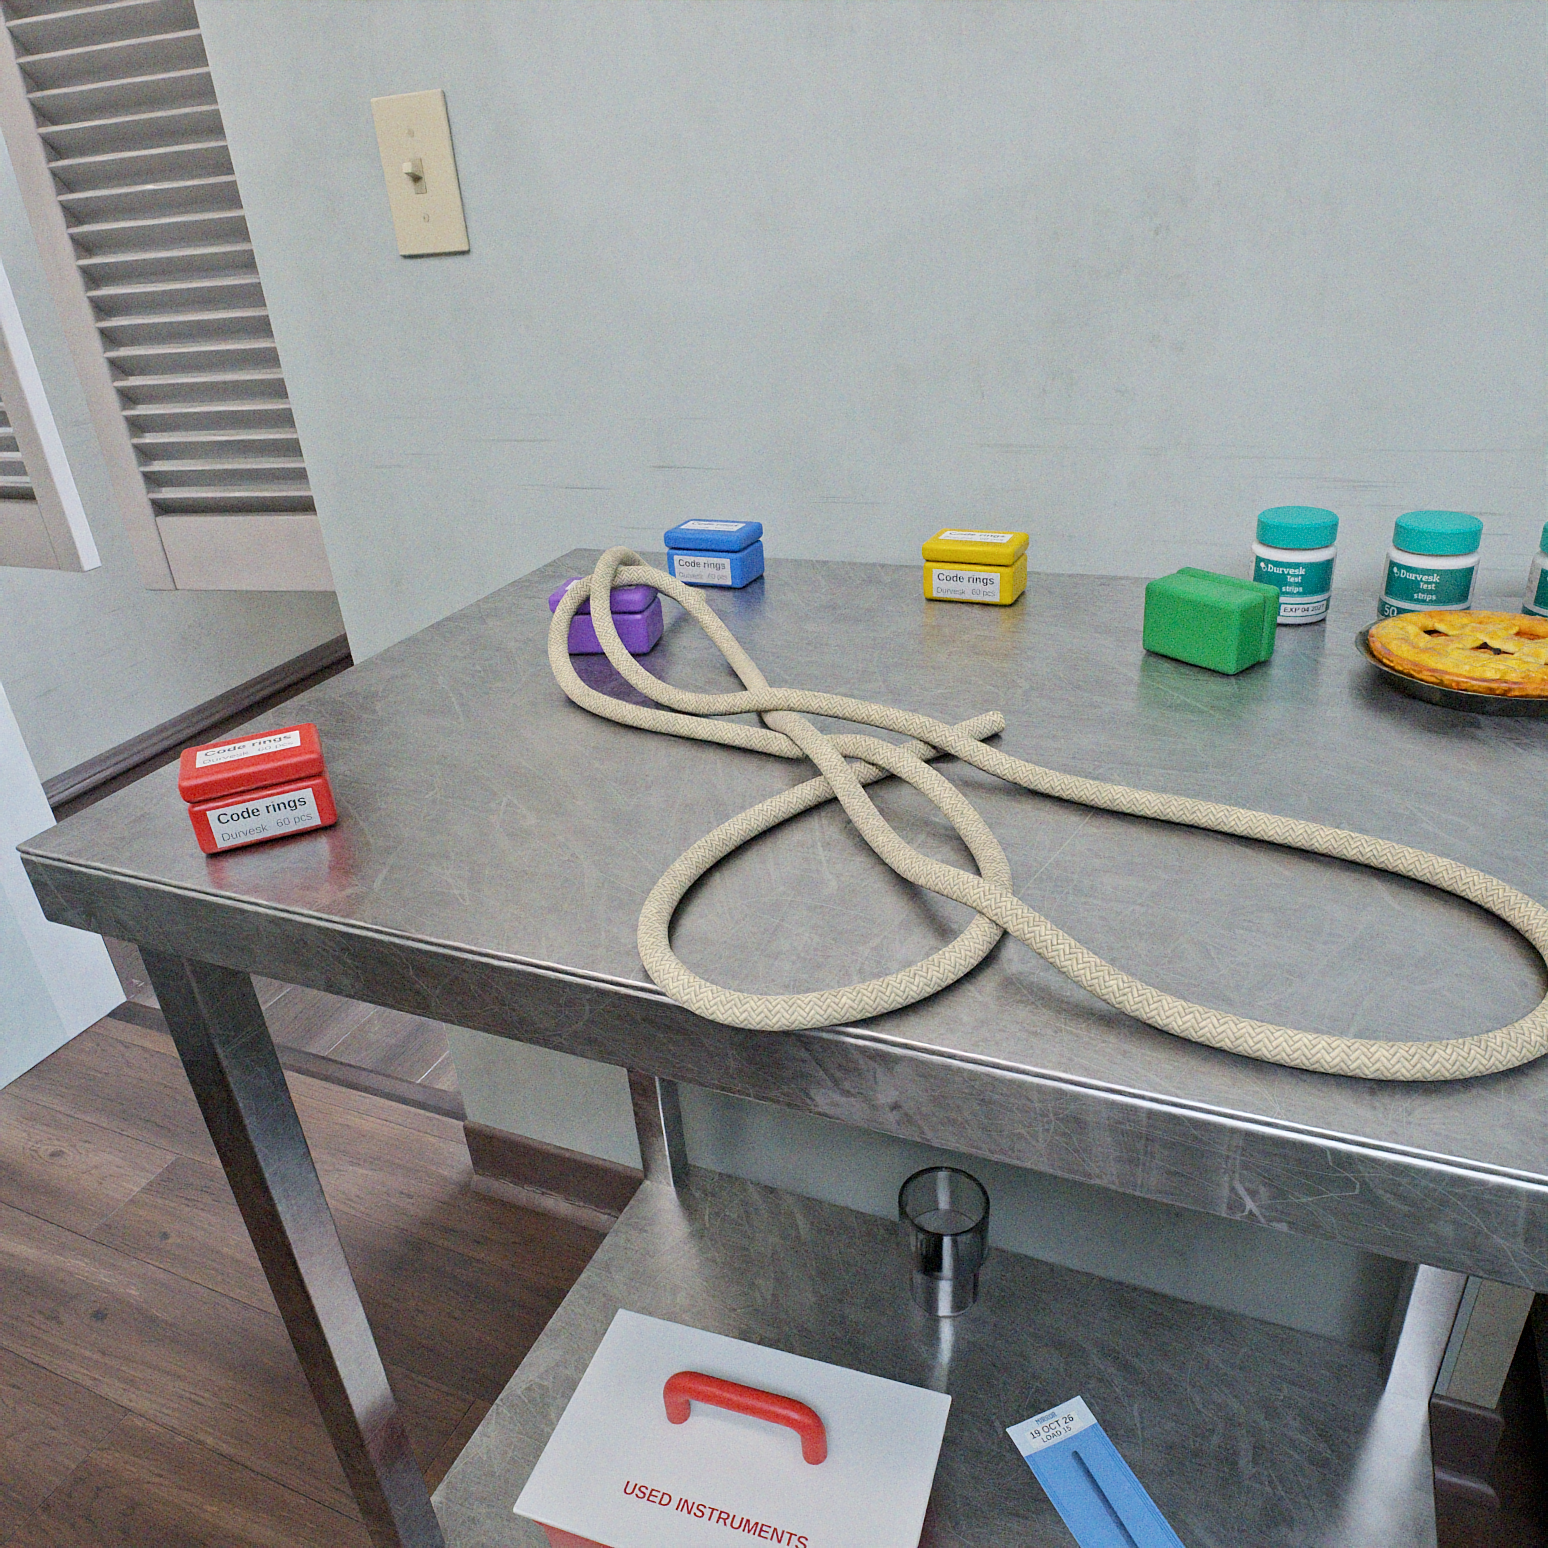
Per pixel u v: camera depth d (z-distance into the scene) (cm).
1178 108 69.1
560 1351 103.6
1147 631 66.5
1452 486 72.2
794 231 81.4
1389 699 59.2
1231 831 48.0
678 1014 42.1
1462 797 49.8
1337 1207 34.4
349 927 47.9
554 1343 104.3
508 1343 127.6
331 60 89.6
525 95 84.8
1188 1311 102.5
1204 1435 92.2
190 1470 116.6
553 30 81.9
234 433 261.0
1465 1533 102.3
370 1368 78.0
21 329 129.8
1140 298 74.6
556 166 86.2
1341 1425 92.0
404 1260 138.9
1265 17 65.5
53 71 107.0
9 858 169.6
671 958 41.5
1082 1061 36.8
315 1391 77.5
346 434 105.3
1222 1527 85.8
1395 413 71.7
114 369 119.9
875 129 76.4
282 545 123.3
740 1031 41.2
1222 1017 36.4
